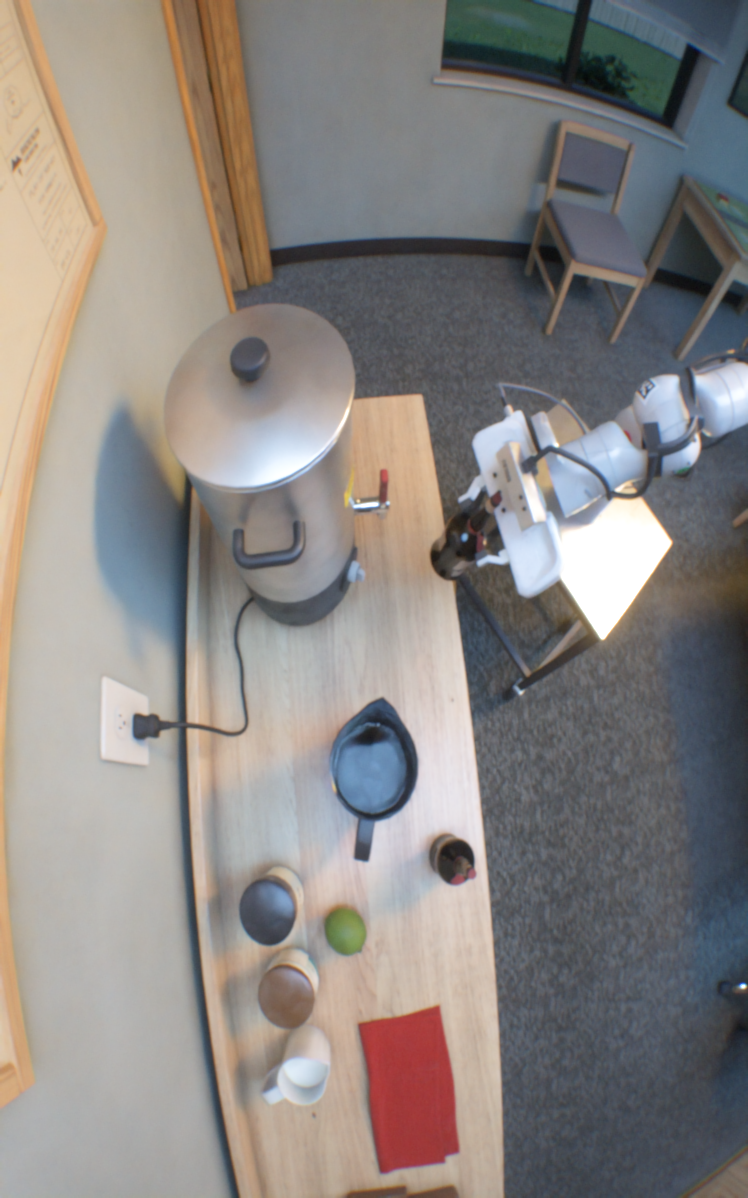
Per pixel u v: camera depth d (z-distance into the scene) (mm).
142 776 542
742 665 1641
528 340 2116
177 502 772
